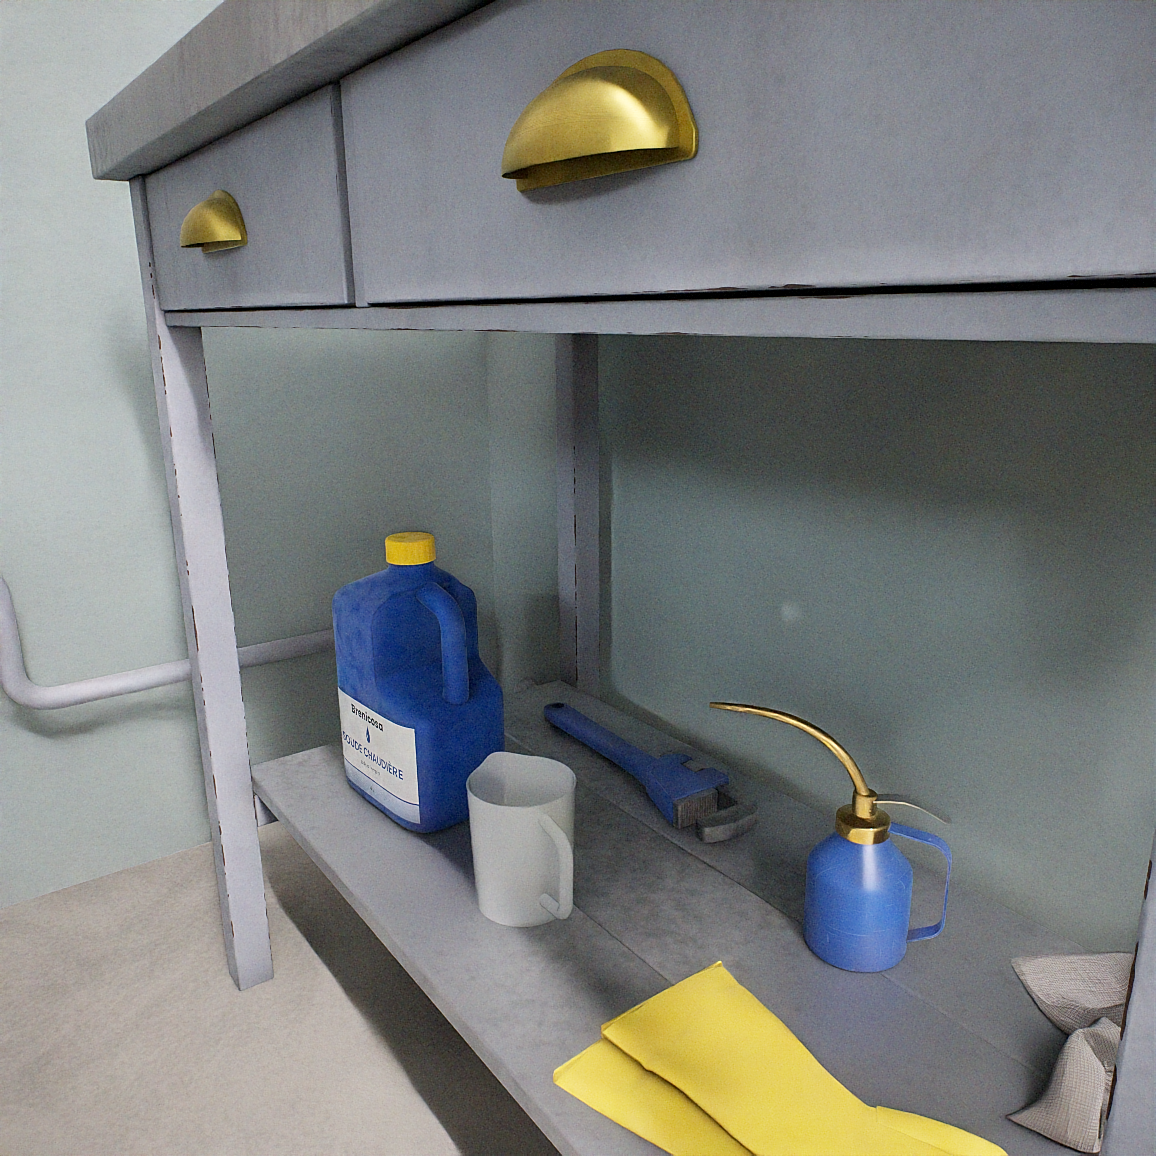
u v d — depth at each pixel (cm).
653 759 99.8
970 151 23.0
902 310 25.6
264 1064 95.7
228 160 65.2
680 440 114.1
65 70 107.1
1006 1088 60.3
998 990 68.9
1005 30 21.8
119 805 127.7
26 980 108.3
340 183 52.1
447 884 82.5
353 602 91.1
